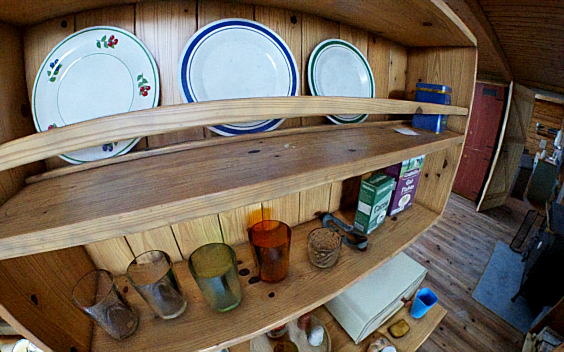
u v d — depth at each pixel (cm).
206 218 37.1
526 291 97.6
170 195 14.4
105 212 11.6
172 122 12.0
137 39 20.5
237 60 28.9
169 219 13.7
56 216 10.2
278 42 30.5
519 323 80.8
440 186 49.3
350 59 39.4
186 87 25.3
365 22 33.9
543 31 54.5
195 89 26.1
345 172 21.2
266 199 17.4
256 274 35.3
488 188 219.0
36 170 17.0
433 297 49.1
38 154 7.7
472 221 217.3
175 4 21.9
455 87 39.8
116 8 17.9
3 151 6.0
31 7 8.6
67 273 19.1
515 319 85.6
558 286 65.6
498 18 69.4
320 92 36.2
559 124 244.4
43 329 10.1
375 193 40.5
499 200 236.6
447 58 39.3
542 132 280.5
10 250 6.9
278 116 15.7
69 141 8.7
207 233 38.2
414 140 31.3
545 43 65.1
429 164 51.5
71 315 16.1
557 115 244.7
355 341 45.6
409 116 54.3
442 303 123.3
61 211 10.9
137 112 10.7
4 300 6.7
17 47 10.9
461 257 164.8
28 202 11.3
